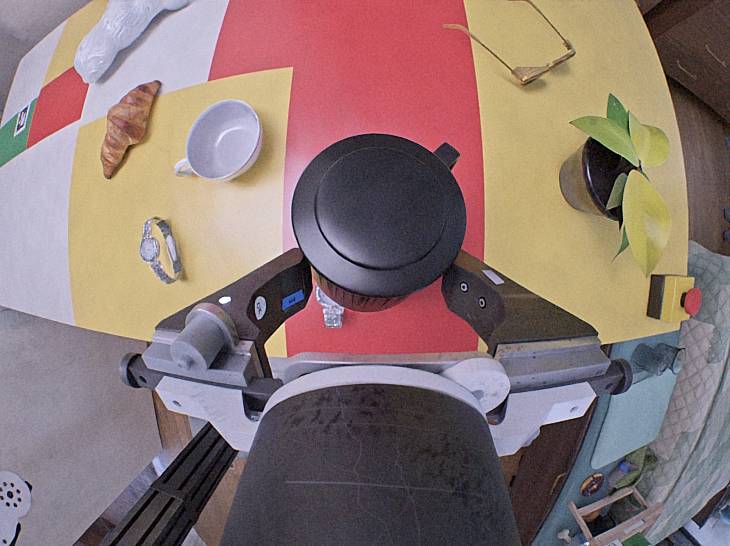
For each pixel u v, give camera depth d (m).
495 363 0.055
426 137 0.301
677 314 0.265
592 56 0.283
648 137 0.191
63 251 0.314
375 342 0.322
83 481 0.523
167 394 0.067
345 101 0.297
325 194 0.129
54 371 0.515
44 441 0.406
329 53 0.291
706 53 0.460
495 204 0.308
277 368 0.564
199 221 0.310
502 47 0.287
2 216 0.306
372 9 0.283
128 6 0.214
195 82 0.292
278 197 0.308
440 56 0.290
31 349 0.430
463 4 0.280
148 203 0.308
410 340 0.322
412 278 0.129
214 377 0.073
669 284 0.273
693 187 0.972
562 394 0.067
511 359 0.076
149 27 0.278
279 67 0.292
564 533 0.621
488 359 0.056
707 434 0.471
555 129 0.297
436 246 0.131
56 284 0.319
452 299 0.138
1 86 0.394
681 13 0.387
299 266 0.134
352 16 0.284
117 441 0.778
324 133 0.301
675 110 0.928
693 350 0.531
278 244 0.313
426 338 0.322
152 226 0.311
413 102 0.297
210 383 0.073
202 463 0.336
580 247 0.311
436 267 0.131
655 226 0.186
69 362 0.588
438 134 0.301
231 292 0.106
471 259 0.136
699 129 0.930
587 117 0.197
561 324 0.085
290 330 0.322
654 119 0.290
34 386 0.420
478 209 0.308
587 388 0.067
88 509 0.491
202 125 0.269
